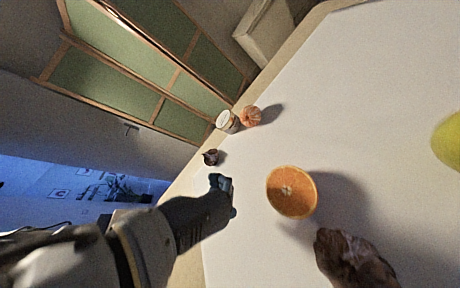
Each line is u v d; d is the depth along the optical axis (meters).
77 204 2.057
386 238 0.113
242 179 0.271
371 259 0.100
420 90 0.131
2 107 0.958
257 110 0.273
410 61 0.144
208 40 1.110
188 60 1.026
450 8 0.135
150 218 0.094
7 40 0.866
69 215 1.913
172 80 1.141
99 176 5.127
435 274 0.092
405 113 0.133
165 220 0.099
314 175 0.175
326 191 0.159
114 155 1.526
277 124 0.257
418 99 0.130
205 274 0.249
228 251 0.231
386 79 0.155
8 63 0.931
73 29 0.838
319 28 0.269
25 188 3.595
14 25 0.837
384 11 0.185
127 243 0.077
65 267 0.058
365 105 0.161
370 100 0.159
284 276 0.158
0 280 0.052
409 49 0.149
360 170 0.143
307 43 0.279
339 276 0.105
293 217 0.151
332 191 0.154
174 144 1.645
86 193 4.474
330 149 0.172
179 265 0.322
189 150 1.789
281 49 0.346
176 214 0.108
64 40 0.873
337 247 0.112
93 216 2.071
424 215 0.104
